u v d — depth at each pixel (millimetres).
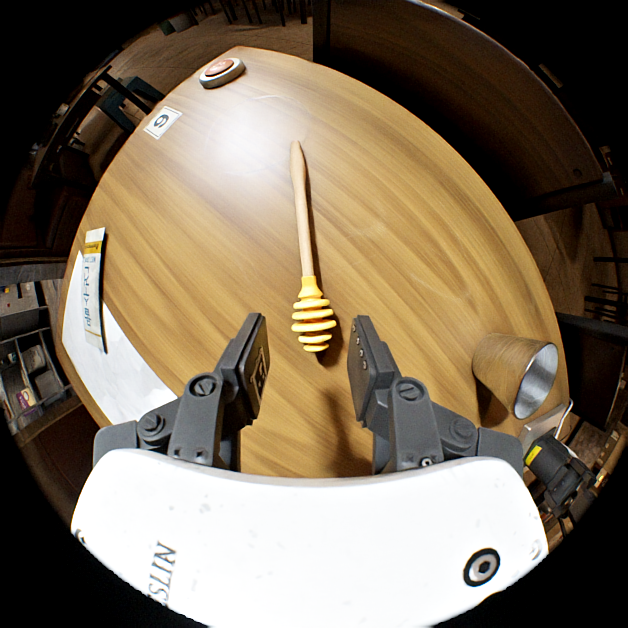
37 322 747
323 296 170
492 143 129
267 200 158
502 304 170
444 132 169
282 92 138
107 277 167
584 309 878
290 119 145
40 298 896
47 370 816
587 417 154
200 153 149
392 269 166
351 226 162
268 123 145
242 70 126
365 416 71
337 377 180
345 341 175
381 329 174
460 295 169
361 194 157
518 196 159
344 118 144
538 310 170
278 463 198
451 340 175
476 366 169
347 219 161
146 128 136
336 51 118
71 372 193
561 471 97
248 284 169
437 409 55
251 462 199
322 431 190
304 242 148
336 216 160
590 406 144
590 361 140
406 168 152
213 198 157
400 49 81
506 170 145
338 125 146
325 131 147
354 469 199
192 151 148
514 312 171
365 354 70
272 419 188
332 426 189
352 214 160
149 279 168
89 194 627
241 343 70
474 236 160
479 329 174
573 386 207
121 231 159
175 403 51
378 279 168
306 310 150
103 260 164
